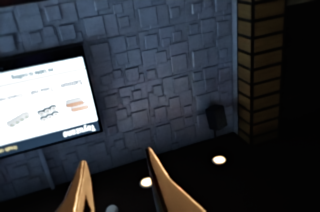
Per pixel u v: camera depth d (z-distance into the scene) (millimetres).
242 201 2696
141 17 2820
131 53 2929
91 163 3236
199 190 2886
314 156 3127
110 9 2726
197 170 3154
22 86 2619
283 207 2578
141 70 3039
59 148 3072
